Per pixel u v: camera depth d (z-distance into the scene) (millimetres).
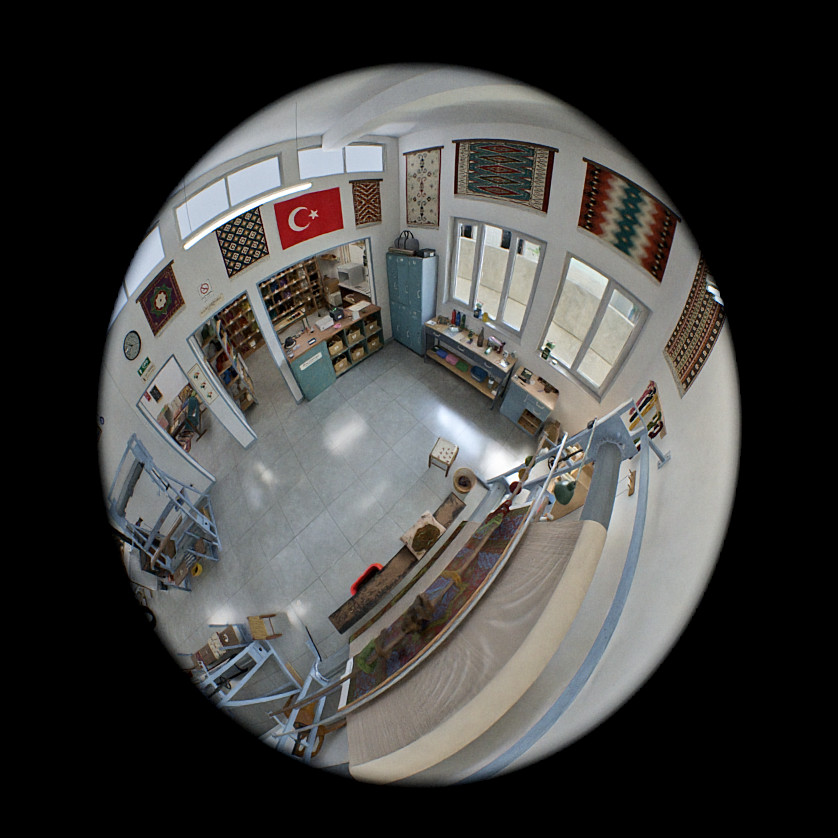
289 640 1395
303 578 1907
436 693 477
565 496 869
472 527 1812
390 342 4340
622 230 740
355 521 2369
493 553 1100
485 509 2119
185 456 1773
